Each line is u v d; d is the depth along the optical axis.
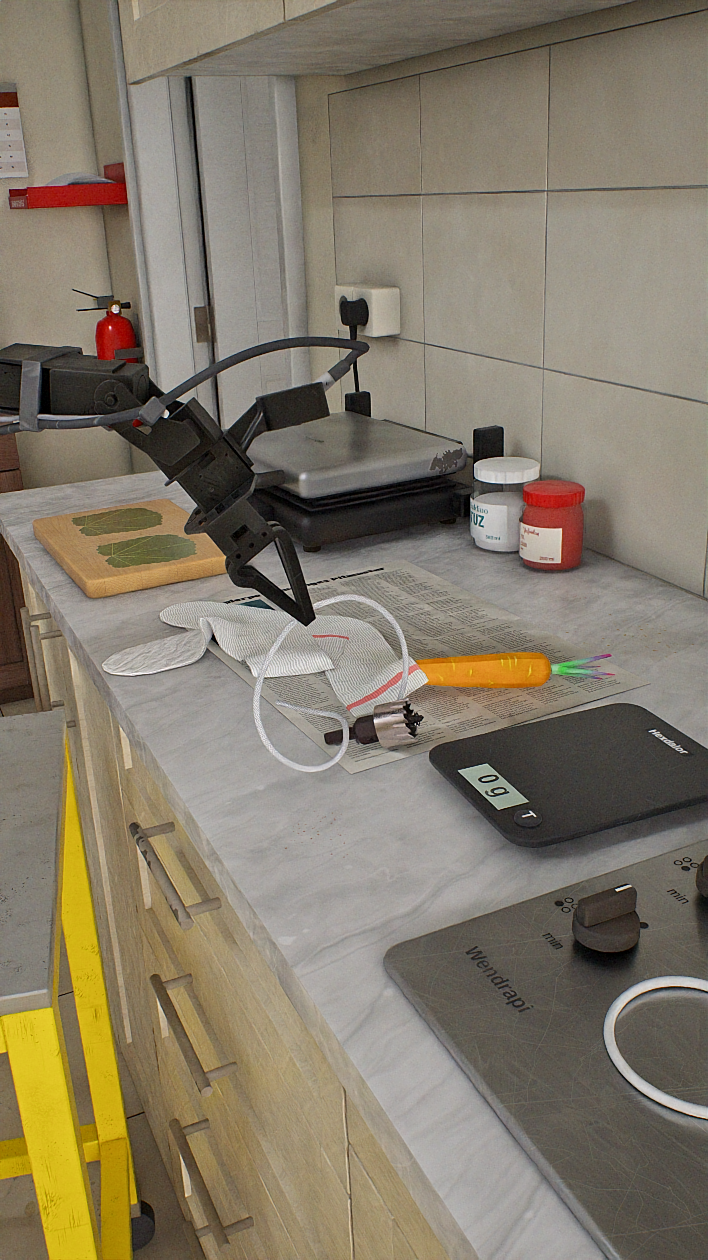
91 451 3.349
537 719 0.908
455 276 1.474
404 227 1.574
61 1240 0.867
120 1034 1.652
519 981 0.600
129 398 0.753
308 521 1.310
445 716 0.918
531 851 0.730
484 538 1.313
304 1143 0.781
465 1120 0.523
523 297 1.340
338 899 0.690
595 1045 0.553
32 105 2.983
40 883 0.907
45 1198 0.849
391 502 1.361
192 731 0.914
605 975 0.601
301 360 1.972
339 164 1.723
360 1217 0.689
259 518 0.740
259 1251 1.022
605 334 1.212
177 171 2.719
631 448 1.209
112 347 2.973
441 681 0.951
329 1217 0.757
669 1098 0.513
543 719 0.907
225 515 0.735
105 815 1.413
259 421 0.787
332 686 0.979
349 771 0.839
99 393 0.757
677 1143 0.495
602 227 1.182
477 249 1.412
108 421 0.749
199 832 0.782
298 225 1.892
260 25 1.080
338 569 1.287
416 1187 0.509
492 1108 0.526
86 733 1.421
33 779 1.071
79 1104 1.725
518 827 0.725
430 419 1.613
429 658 1.032
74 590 1.258
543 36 1.210
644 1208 0.464
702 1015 0.570
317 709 0.941
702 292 1.066
